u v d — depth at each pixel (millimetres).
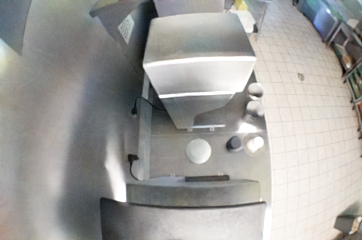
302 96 1742
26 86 210
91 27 422
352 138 1308
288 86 1830
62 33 295
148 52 373
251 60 327
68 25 311
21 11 92
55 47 282
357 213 779
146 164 864
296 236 1150
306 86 1773
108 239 197
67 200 304
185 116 728
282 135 1650
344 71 1670
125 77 726
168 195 387
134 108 781
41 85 255
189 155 832
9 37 121
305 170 1436
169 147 935
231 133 899
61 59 313
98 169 475
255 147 800
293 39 2082
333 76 1707
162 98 543
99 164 485
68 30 316
